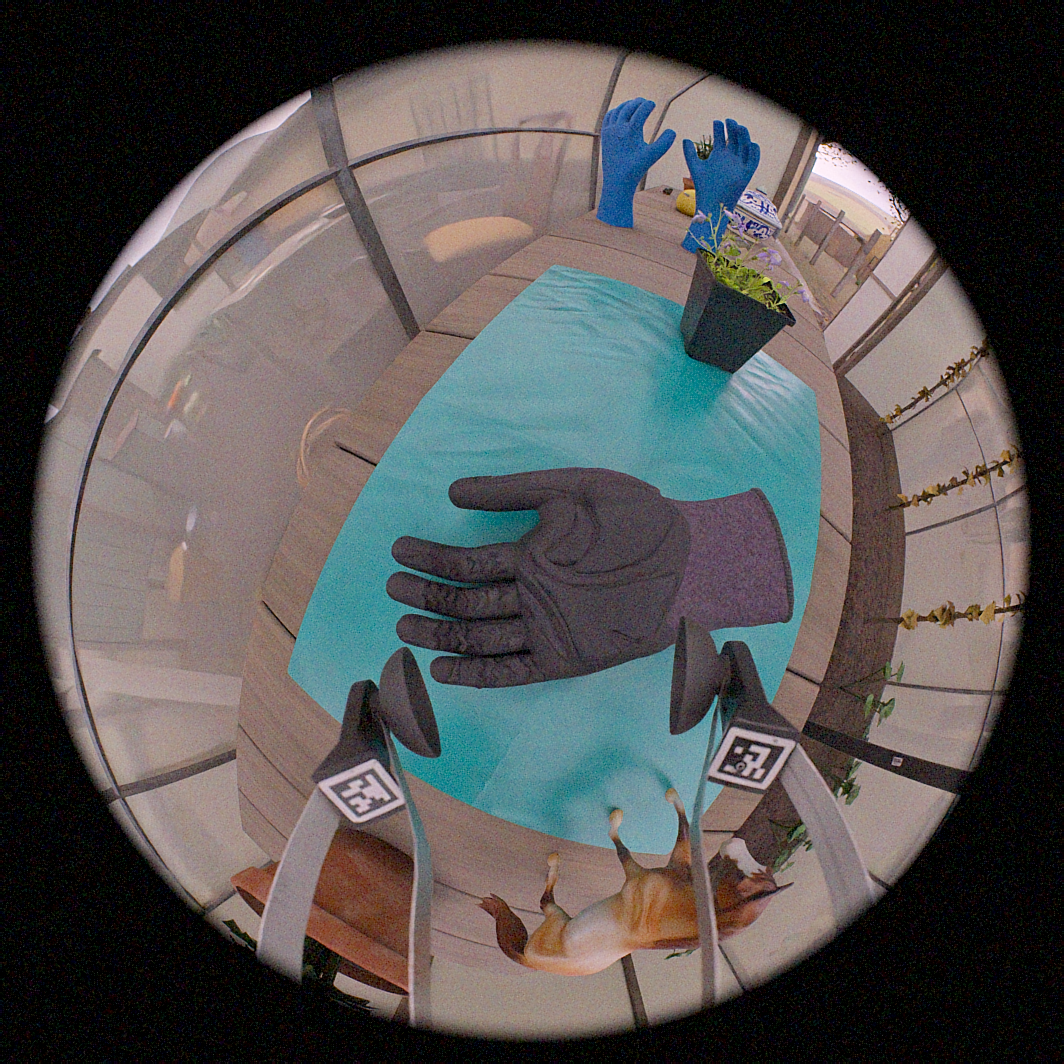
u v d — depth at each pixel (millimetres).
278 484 290
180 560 158
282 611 196
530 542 167
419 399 229
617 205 265
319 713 178
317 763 167
